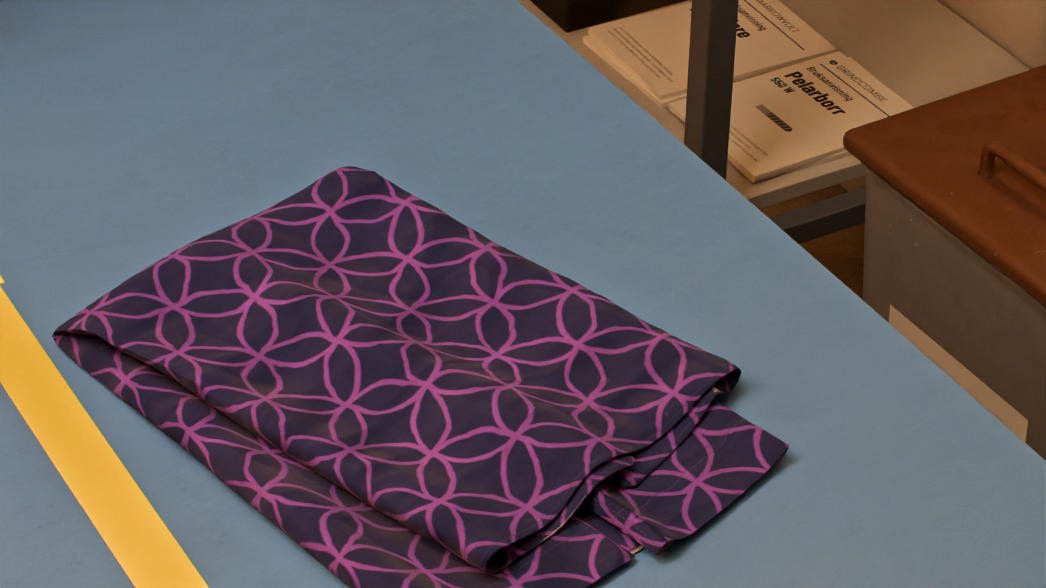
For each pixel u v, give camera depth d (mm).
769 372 1149
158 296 1145
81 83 1334
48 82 1334
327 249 1195
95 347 1129
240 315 1142
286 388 1107
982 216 1851
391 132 1304
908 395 1139
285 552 1035
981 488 1088
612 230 1238
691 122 2101
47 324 1156
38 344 1143
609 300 1164
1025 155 1924
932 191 1876
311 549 1025
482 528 1026
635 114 1329
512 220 1242
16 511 1047
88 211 1234
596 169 1283
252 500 1048
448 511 1033
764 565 1041
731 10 2025
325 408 1097
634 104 1337
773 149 2264
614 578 1031
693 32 2049
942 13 2514
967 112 1972
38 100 1319
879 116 2319
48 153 1276
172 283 1153
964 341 1921
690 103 2092
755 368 1151
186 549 1033
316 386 1110
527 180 1272
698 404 1109
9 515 1045
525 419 1078
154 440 1090
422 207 1209
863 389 1142
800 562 1044
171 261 1164
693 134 2104
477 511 1037
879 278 1997
